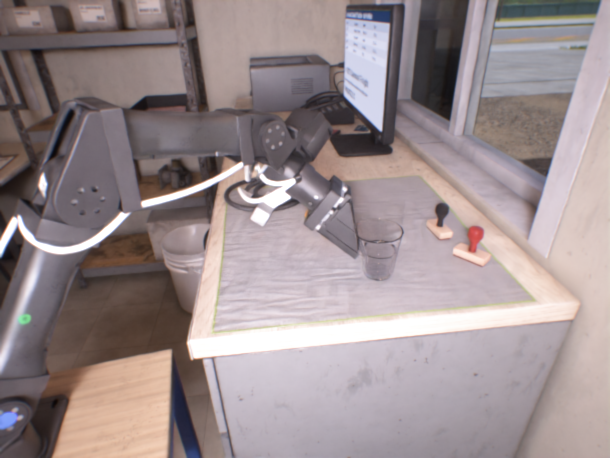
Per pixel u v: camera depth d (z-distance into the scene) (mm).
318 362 625
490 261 716
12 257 2460
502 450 817
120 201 451
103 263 2168
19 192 2259
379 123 1072
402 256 745
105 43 1599
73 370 628
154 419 547
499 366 677
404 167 1149
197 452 777
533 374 699
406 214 892
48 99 1998
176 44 1964
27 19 1615
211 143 491
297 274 707
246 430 694
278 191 594
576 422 655
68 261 423
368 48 1118
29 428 477
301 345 602
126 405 568
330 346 610
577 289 629
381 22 985
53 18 1624
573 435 664
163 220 2074
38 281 410
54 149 435
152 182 2172
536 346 661
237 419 676
